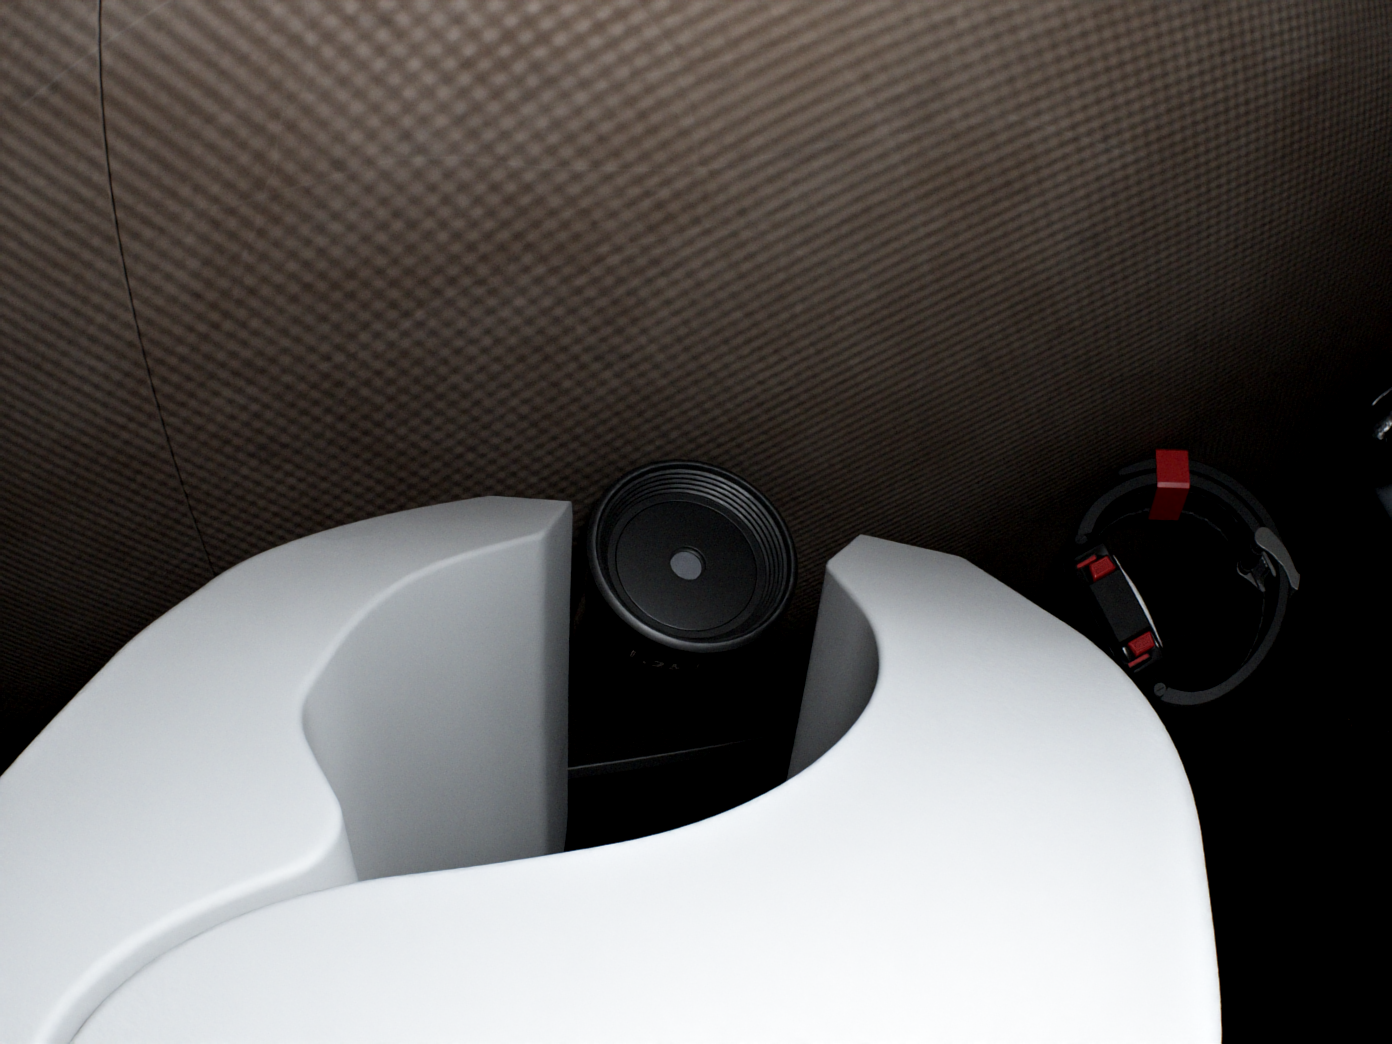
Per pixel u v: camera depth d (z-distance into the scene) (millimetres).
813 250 120
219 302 97
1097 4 86
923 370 153
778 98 95
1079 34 90
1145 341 162
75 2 52
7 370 89
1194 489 203
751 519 161
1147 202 123
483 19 76
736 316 129
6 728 183
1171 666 558
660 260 115
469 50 79
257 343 106
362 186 90
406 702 69
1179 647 499
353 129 83
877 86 95
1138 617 184
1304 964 1844
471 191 96
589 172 98
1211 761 1065
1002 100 100
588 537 146
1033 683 58
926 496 198
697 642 142
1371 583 712
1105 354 163
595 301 119
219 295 96
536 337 122
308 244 95
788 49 88
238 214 87
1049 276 137
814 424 160
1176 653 516
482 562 78
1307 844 1955
